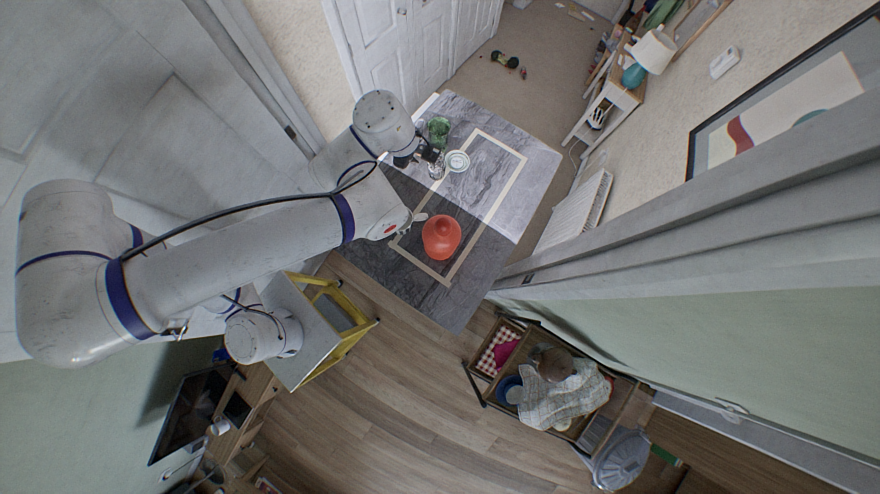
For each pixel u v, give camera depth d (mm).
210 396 993
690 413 1112
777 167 107
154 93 336
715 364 329
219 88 478
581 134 1719
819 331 111
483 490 1423
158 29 265
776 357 181
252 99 597
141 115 338
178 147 468
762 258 118
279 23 602
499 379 950
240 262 322
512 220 956
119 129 304
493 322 1705
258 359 667
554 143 1977
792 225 92
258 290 1218
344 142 515
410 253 935
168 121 404
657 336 433
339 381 1624
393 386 1621
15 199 177
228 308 641
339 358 1469
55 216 159
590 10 2510
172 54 320
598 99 1344
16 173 168
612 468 970
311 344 924
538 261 731
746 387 298
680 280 223
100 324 167
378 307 1731
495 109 2041
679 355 426
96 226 209
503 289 1023
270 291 964
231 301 594
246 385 1190
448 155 990
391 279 917
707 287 193
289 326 872
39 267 132
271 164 853
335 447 1510
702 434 980
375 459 1494
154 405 807
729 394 387
